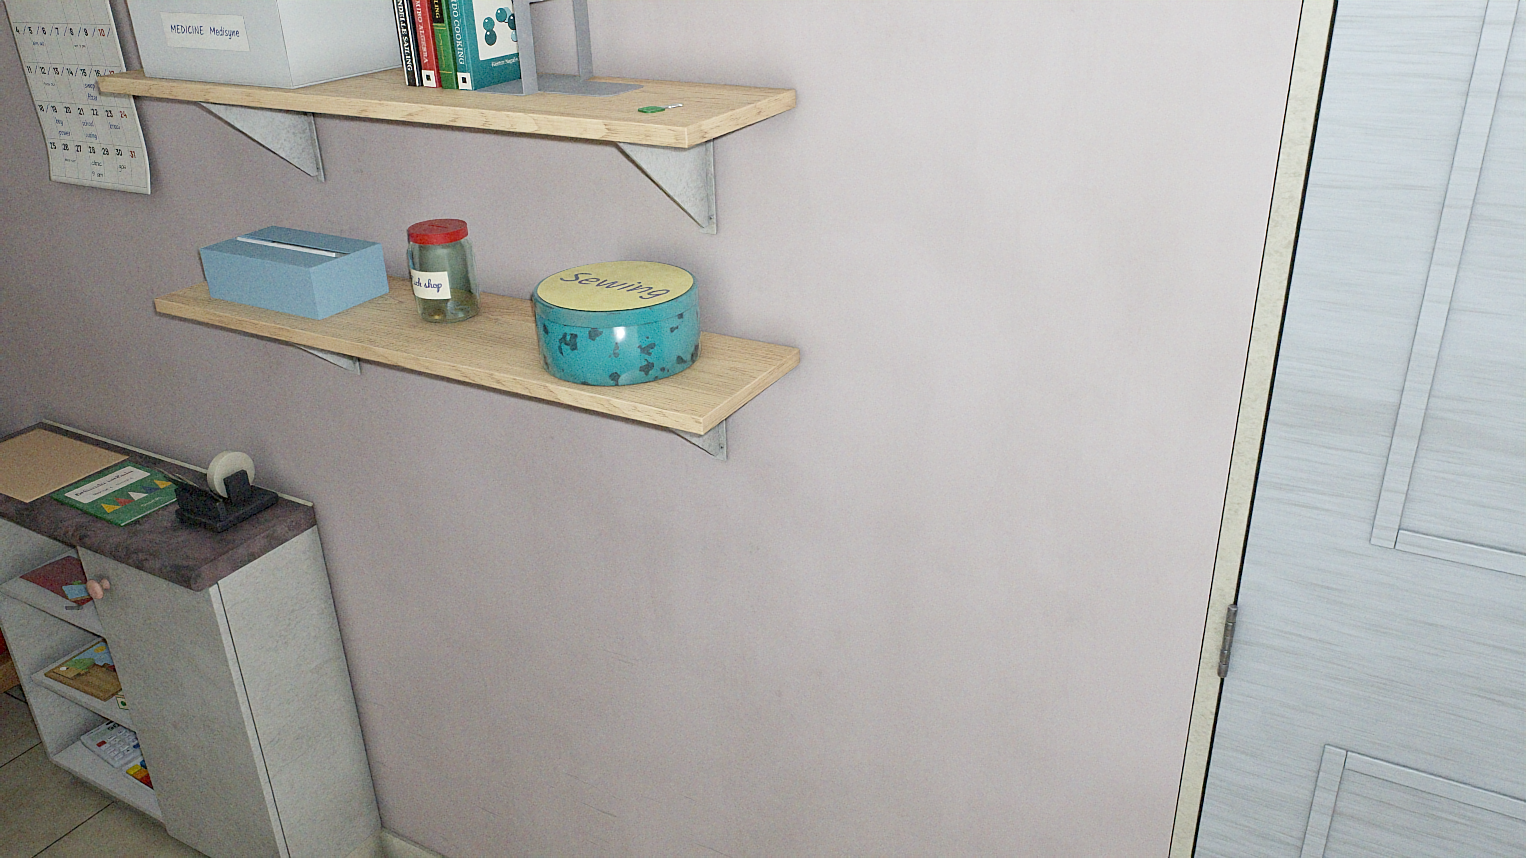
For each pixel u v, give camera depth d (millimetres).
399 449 1865
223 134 1784
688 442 1559
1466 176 1004
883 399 1383
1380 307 1081
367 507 1966
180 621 1973
